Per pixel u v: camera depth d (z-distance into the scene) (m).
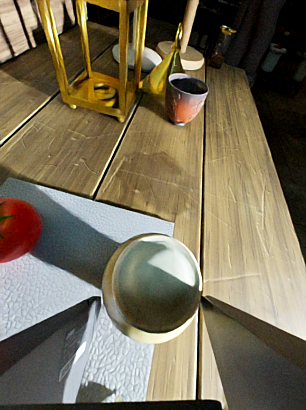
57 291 0.156
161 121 0.341
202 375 0.147
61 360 0.071
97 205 0.211
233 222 0.241
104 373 0.134
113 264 0.126
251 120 0.417
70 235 0.185
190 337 0.160
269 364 0.056
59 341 0.069
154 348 0.151
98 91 0.323
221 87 0.490
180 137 0.325
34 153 0.240
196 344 0.159
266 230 0.245
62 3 0.454
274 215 0.263
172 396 0.137
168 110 0.318
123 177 0.247
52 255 0.171
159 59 0.462
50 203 0.200
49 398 0.063
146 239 0.127
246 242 0.228
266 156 0.346
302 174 1.823
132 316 0.102
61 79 0.264
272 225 0.252
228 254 0.213
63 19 0.472
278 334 0.065
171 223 0.217
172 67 0.360
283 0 0.824
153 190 0.245
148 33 3.420
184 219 0.229
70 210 0.201
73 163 0.243
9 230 0.136
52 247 0.175
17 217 0.142
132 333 0.110
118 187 0.236
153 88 0.383
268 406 0.056
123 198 0.228
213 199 0.257
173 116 0.319
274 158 1.885
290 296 0.200
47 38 0.225
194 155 0.304
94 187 0.229
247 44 1.010
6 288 0.151
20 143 0.245
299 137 2.263
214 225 0.233
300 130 2.380
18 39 0.361
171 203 0.239
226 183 0.281
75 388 0.085
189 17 0.456
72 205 0.204
